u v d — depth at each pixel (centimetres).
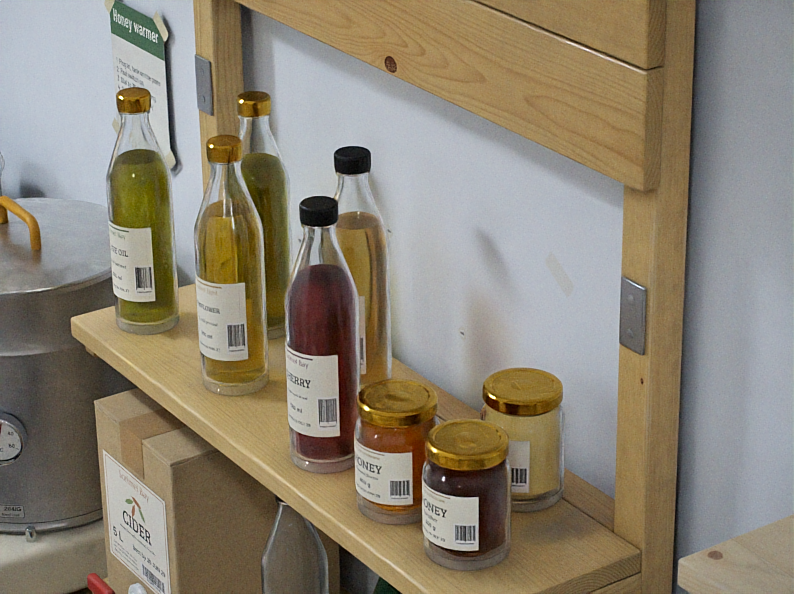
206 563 228.2
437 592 183.0
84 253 251.5
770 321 175.2
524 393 191.8
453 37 189.9
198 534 226.4
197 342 226.7
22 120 292.0
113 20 260.1
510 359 207.8
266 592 234.1
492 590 183.1
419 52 194.9
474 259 208.9
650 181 173.3
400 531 192.0
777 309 174.1
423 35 193.7
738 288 177.5
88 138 275.8
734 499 184.5
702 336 182.8
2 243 253.5
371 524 193.2
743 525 184.3
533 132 183.4
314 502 196.8
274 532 231.9
